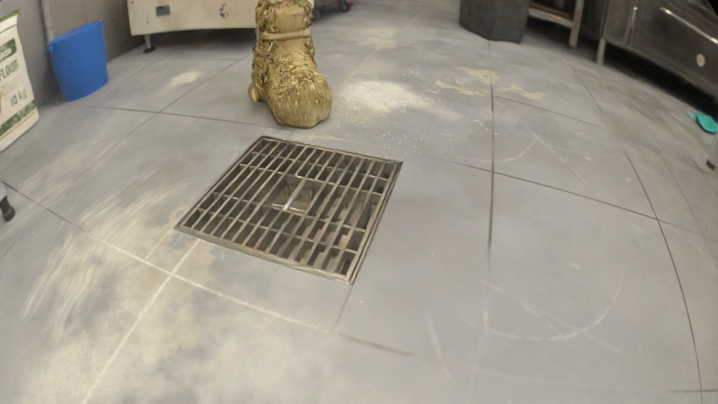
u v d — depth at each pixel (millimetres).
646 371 345
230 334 407
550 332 412
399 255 512
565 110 955
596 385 345
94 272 456
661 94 1398
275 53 746
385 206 597
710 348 342
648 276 474
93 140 760
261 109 846
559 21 1639
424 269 494
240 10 1106
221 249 509
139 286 447
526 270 493
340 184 643
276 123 791
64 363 335
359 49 1234
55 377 315
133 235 520
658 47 1278
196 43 1382
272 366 380
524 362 383
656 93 1382
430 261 505
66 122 862
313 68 756
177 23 1198
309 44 783
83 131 803
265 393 354
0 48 616
